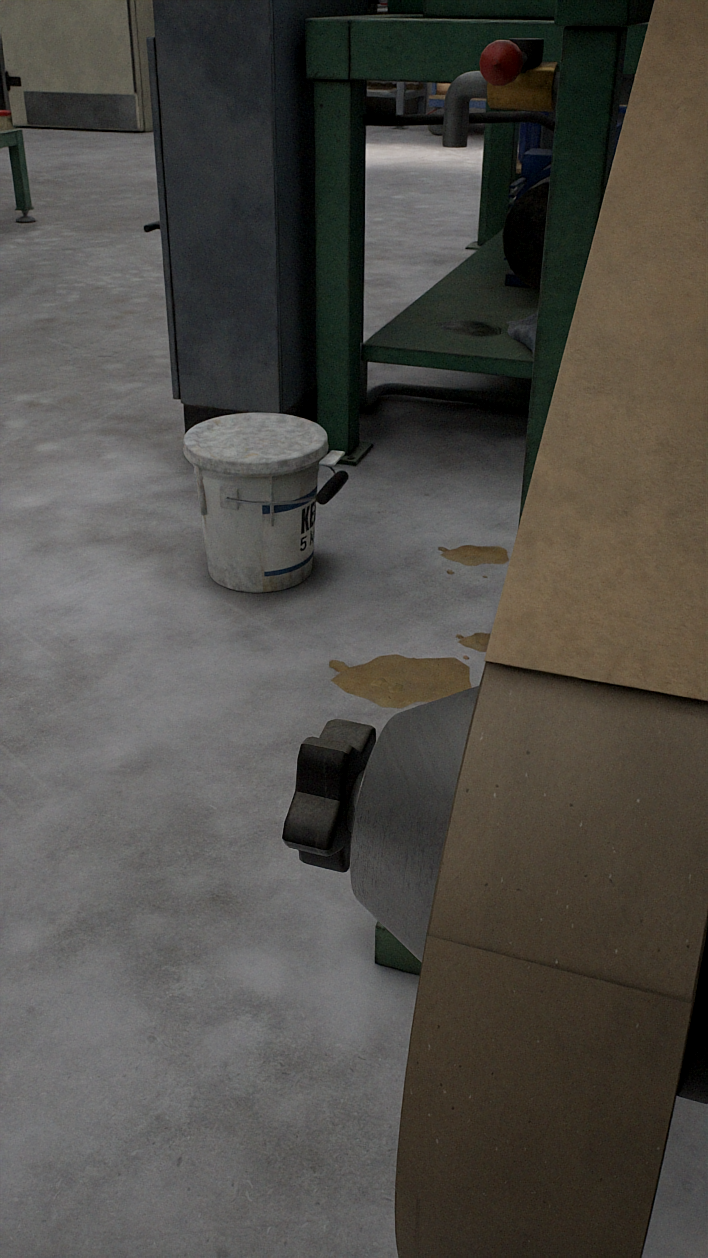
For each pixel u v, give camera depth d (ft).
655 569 1.095
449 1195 1.091
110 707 4.178
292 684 4.323
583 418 1.196
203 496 4.818
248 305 5.808
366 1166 2.552
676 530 1.112
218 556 4.941
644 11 2.683
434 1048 1.041
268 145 5.377
